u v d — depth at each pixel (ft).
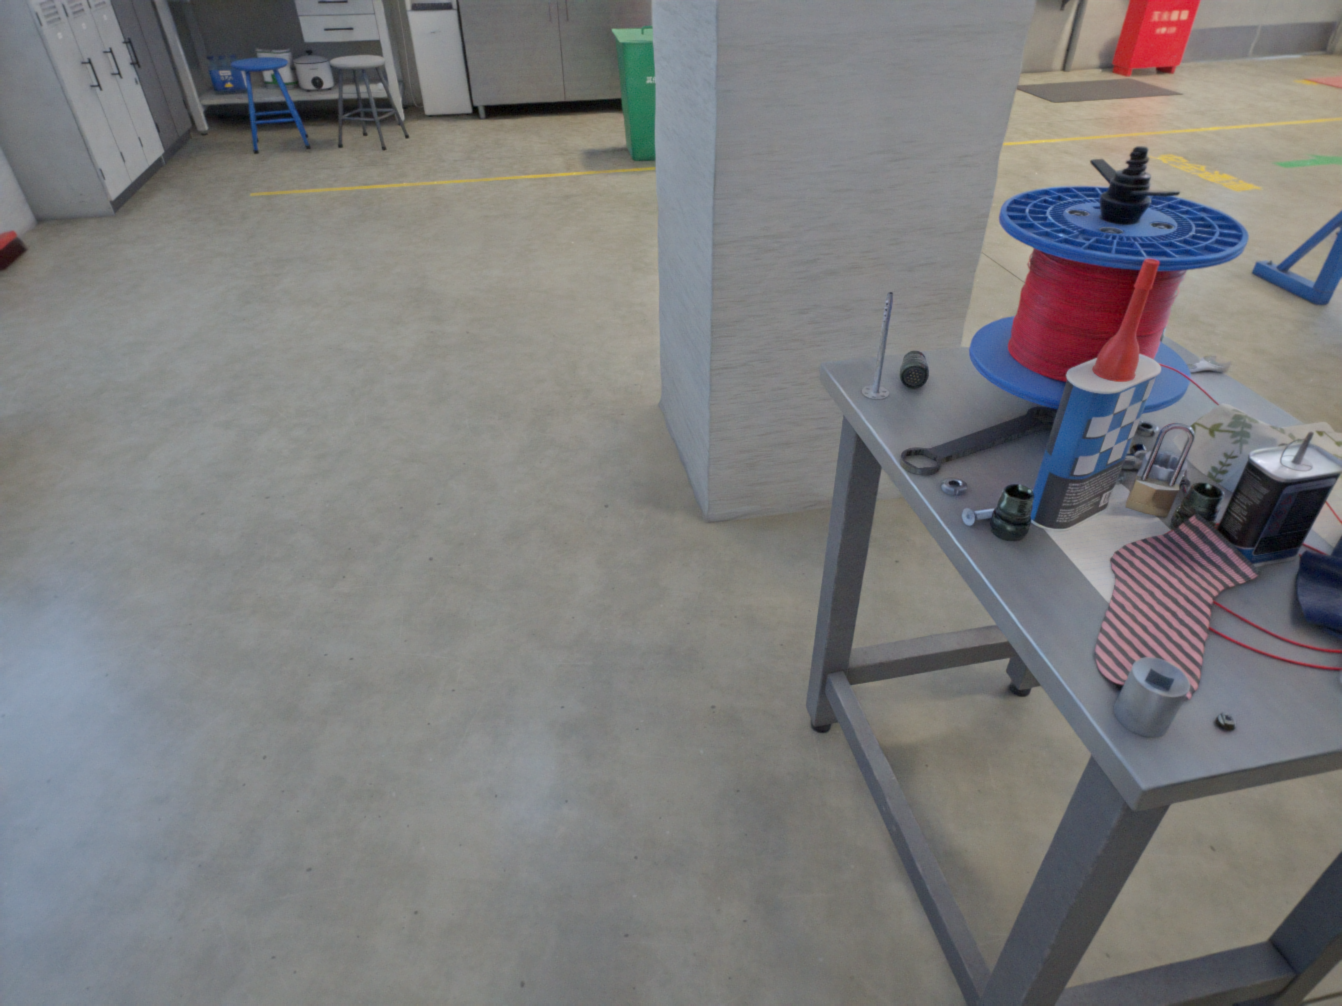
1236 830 4.598
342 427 8.050
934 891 3.743
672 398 7.643
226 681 5.508
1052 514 2.811
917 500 3.051
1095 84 20.530
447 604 6.071
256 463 7.564
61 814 4.740
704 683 5.455
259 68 15.386
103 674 5.569
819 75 4.978
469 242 12.125
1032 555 2.745
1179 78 21.044
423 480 7.329
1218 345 9.274
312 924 4.225
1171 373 3.260
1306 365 8.879
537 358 9.178
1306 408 8.174
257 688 5.457
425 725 5.205
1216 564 2.687
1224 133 16.652
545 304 10.341
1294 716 2.217
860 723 4.483
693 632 5.824
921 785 4.833
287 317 10.086
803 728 5.161
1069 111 18.351
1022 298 3.268
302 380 8.814
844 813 4.692
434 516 6.912
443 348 9.391
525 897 4.323
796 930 4.176
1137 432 3.327
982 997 3.290
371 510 6.986
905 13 4.879
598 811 4.715
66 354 9.333
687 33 5.365
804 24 4.800
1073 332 3.095
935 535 2.948
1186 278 10.801
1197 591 2.581
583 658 5.639
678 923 4.209
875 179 5.422
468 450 7.708
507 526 6.797
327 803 4.774
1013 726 5.162
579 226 12.647
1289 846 4.523
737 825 4.638
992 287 10.638
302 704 5.348
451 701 5.354
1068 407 2.612
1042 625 2.489
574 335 9.633
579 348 9.365
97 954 4.124
